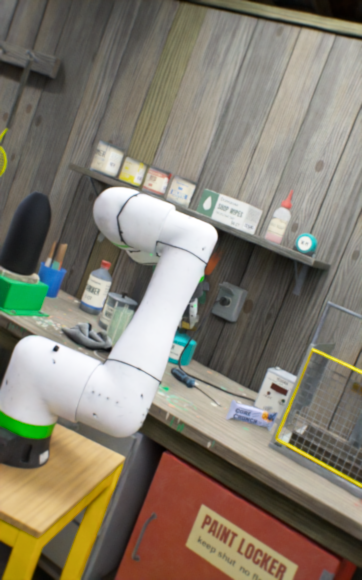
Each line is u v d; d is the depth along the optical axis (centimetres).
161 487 183.5
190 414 181.3
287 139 234.4
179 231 144.0
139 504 205.1
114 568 208.0
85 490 134.0
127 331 137.0
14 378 131.5
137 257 182.5
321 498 157.0
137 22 268.5
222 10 252.5
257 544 169.0
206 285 205.3
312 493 157.9
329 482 170.1
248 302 238.5
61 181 283.4
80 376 130.1
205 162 250.6
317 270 226.7
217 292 244.7
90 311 253.6
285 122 235.1
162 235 144.5
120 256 266.7
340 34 228.0
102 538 192.4
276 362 232.3
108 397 128.9
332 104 227.0
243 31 245.0
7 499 119.8
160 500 183.5
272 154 236.9
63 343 201.8
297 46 234.3
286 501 165.4
